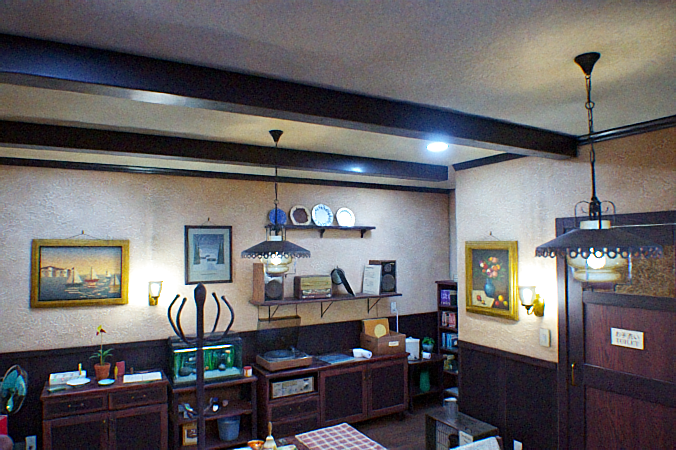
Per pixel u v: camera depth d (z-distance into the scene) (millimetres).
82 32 1454
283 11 1353
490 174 3636
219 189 4313
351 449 2842
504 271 3478
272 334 4500
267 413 3971
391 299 5247
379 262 4834
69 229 3670
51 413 3167
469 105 2289
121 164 3841
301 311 4676
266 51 1637
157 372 3764
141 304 3920
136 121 2528
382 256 5212
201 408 1991
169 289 4043
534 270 3254
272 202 4575
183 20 1396
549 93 2096
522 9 1337
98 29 1438
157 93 1687
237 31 1478
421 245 5506
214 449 4061
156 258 4001
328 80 1936
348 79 1926
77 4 1280
